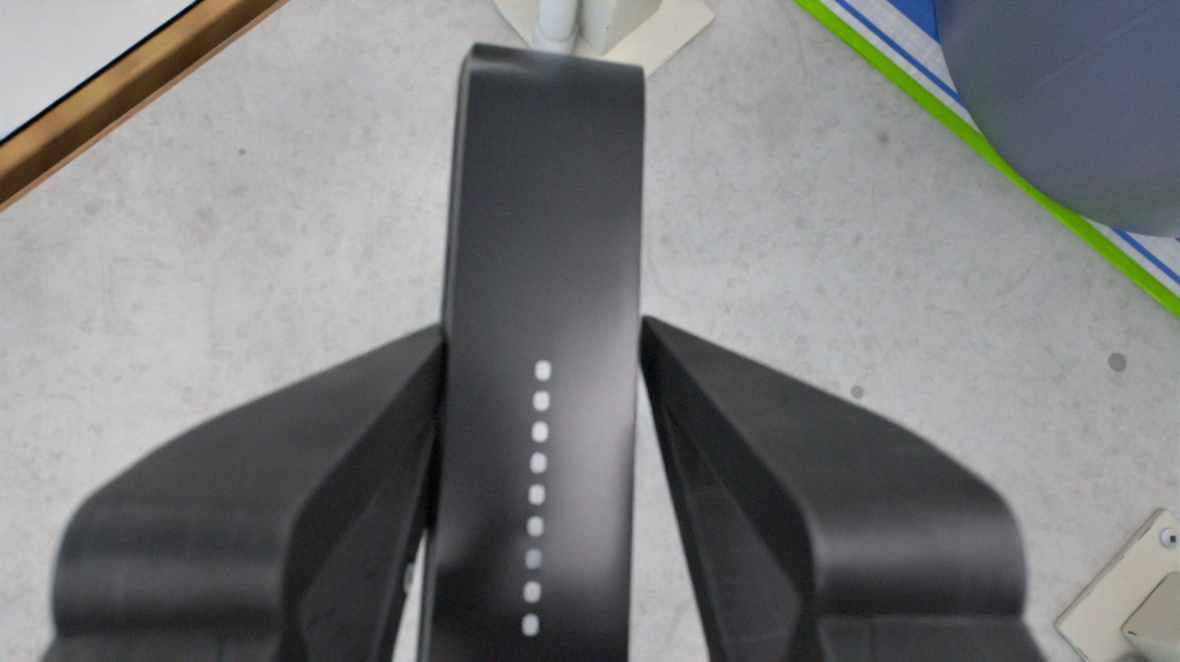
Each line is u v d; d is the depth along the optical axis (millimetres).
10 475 343
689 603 365
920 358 391
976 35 376
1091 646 377
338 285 367
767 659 103
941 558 72
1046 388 396
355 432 90
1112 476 394
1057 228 408
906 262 397
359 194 373
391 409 101
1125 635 376
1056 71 336
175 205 364
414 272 371
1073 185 381
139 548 69
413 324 368
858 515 74
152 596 69
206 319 359
